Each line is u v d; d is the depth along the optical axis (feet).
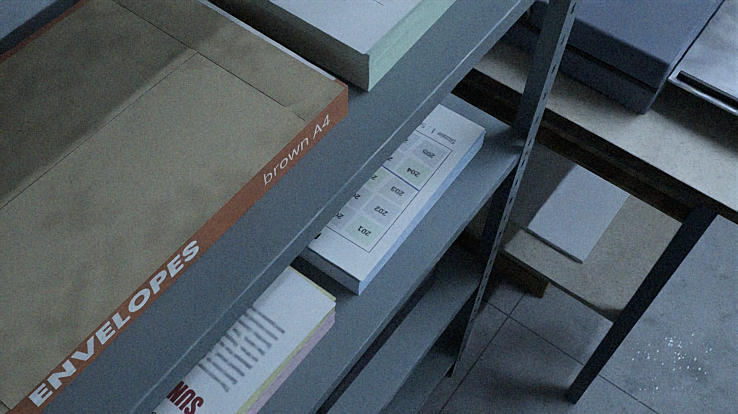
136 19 2.092
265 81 1.983
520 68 3.902
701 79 3.655
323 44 2.106
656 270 4.223
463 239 6.591
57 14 2.285
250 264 1.833
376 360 4.346
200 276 1.811
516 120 3.646
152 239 1.718
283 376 2.938
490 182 3.511
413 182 3.356
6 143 1.840
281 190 1.951
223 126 1.893
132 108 1.913
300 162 2.000
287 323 2.887
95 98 1.926
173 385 1.738
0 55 2.194
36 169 1.800
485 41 2.282
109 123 1.884
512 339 6.211
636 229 5.183
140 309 1.736
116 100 1.925
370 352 4.199
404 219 3.251
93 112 1.901
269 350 2.827
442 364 5.662
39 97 1.923
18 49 2.034
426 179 3.367
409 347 4.394
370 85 2.129
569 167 5.404
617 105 3.785
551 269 4.997
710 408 5.943
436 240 3.335
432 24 2.288
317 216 1.917
